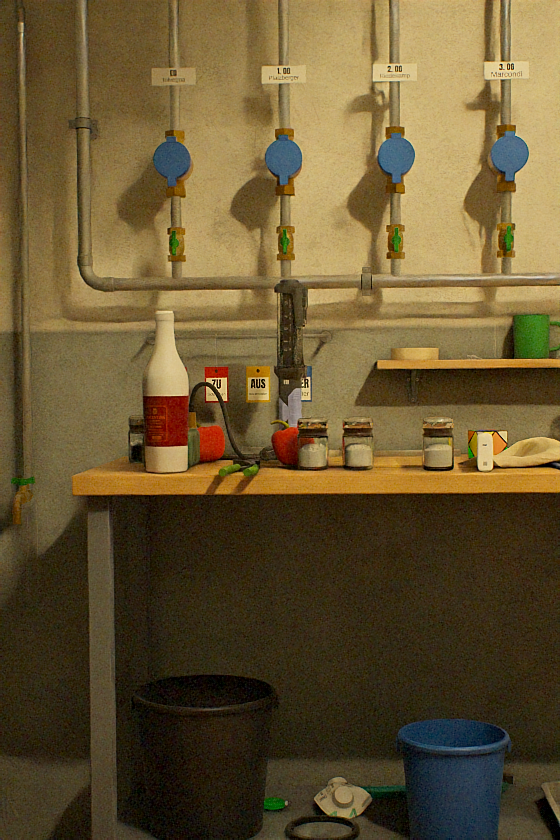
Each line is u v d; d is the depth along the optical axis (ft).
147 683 8.595
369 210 9.230
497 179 8.879
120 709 9.427
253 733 8.125
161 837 8.180
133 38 9.257
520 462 7.763
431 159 9.200
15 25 9.290
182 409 7.636
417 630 9.316
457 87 9.172
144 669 9.137
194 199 9.277
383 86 9.191
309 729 9.369
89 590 7.639
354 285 8.916
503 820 8.492
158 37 9.248
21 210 9.198
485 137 9.176
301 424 7.687
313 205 9.245
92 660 7.653
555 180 9.169
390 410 9.275
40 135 9.313
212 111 9.250
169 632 9.394
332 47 9.198
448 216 9.208
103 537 7.625
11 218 9.340
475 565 9.284
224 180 9.263
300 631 9.350
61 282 9.341
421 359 8.900
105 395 9.358
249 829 8.200
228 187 9.264
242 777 8.104
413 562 9.302
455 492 7.435
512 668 9.299
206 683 8.821
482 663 9.307
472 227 9.203
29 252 9.343
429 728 8.431
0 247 9.349
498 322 9.220
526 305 9.208
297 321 8.371
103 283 8.969
